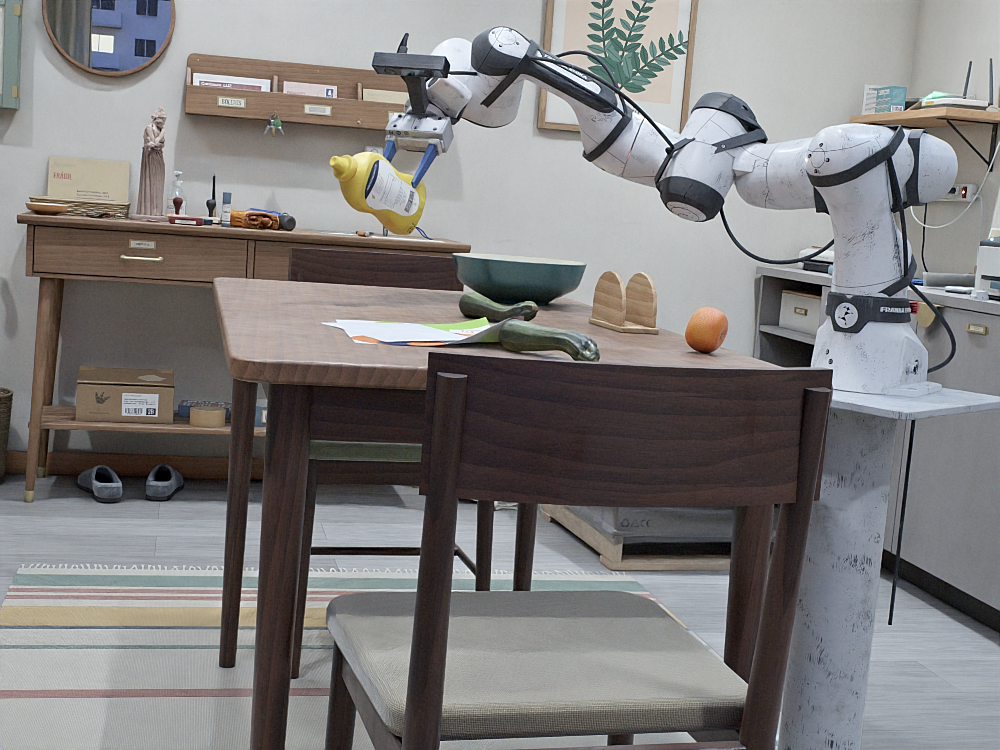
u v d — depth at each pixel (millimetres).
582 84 2263
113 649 2666
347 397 1507
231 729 2321
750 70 4470
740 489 1218
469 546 3677
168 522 3690
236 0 4092
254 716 1528
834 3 4501
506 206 4358
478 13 4253
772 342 4581
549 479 1166
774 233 4568
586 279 4449
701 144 2192
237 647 2731
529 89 4321
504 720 1268
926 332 3494
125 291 4140
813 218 4591
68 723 2294
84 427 3811
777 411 1224
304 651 2737
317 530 3725
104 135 4064
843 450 2005
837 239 2008
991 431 3195
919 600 3477
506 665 1379
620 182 4428
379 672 1334
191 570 3242
